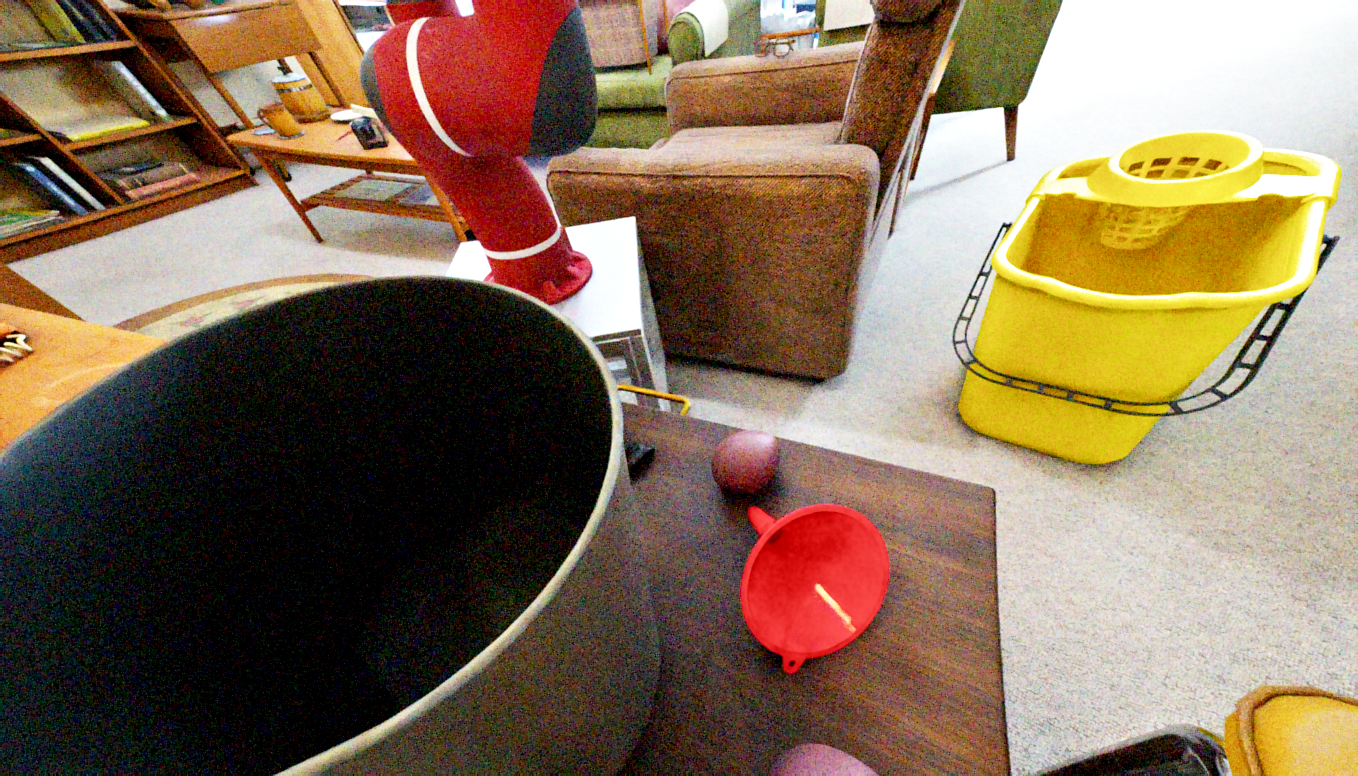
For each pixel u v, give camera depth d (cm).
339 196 247.1
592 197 122.7
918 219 194.8
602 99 246.6
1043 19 185.5
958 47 195.9
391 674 33.3
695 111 170.3
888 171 109.0
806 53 153.6
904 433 123.1
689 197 111.7
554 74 58.6
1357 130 184.8
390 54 62.7
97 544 24.2
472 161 74.3
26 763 16.7
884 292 165.4
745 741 37.0
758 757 36.4
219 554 28.5
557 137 63.5
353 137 219.9
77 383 75.3
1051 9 183.7
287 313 30.8
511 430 37.6
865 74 99.9
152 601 25.0
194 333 28.7
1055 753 80.8
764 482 48.4
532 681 17.1
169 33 287.5
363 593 35.9
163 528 26.6
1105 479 109.3
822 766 31.1
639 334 81.3
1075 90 249.2
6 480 22.8
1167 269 119.7
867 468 51.3
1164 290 121.7
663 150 117.6
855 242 105.0
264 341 30.6
